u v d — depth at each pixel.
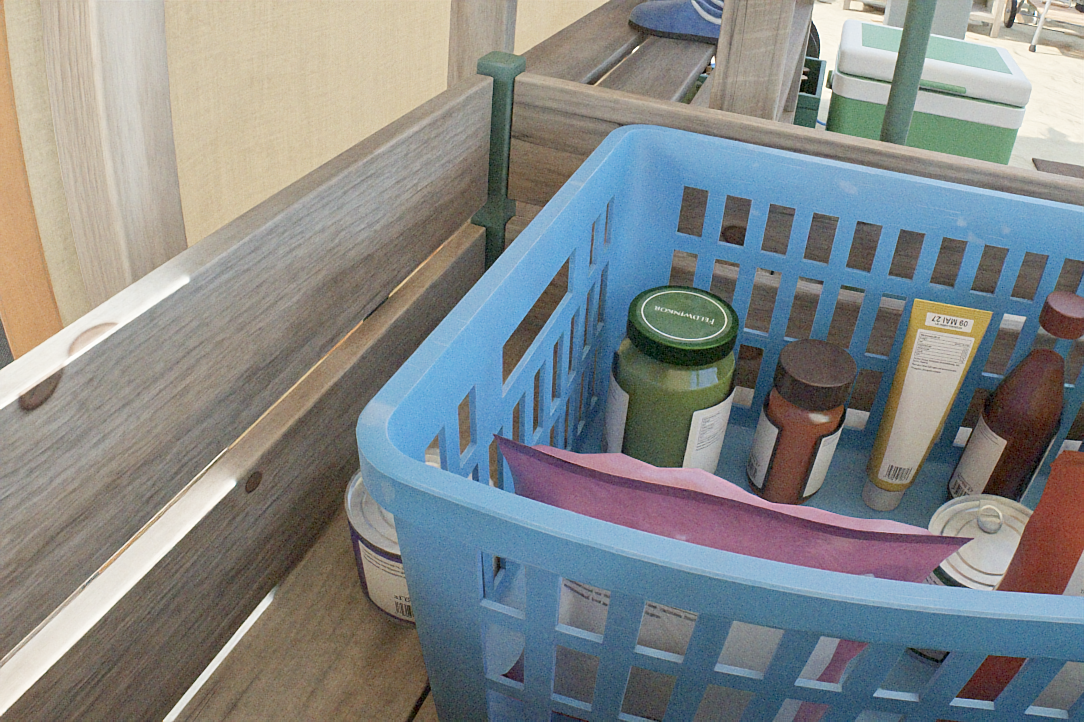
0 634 0.198
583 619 0.281
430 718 0.317
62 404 0.226
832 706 0.226
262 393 0.357
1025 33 4.016
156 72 0.398
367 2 0.757
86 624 0.235
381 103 0.826
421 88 0.899
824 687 0.225
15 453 0.203
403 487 0.225
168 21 0.511
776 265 0.542
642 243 0.563
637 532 0.218
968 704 0.213
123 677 0.252
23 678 0.211
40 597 0.212
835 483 0.529
